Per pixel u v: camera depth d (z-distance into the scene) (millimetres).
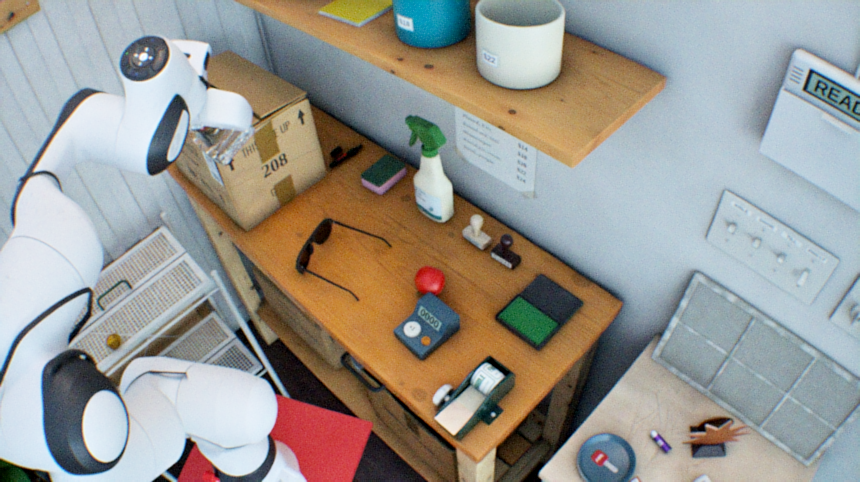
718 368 994
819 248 729
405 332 1096
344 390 1798
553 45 709
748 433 916
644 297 1109
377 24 890
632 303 1148
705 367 1015
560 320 1124
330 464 1065
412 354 1098
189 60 789
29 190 543
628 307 1166
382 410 1613
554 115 711
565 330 1112
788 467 917
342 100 1520
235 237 1318
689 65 736
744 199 797
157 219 1685
